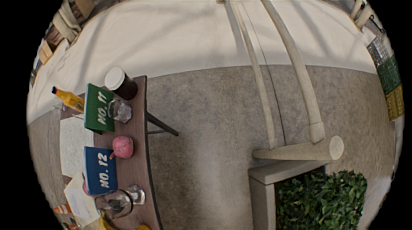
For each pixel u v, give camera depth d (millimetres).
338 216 277
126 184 413
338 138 290
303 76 408
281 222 629
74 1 934
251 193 1000
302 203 488
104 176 359
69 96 346
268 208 649
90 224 339
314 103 384
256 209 866
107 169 381
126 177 419
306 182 603
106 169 377
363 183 306
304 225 388
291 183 716
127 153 392
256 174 845
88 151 318
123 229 362
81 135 444
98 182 326
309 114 393
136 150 443
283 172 696
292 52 434
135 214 386
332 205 300
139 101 484
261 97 820
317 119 373
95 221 352
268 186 679
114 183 395
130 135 455
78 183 389
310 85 398
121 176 419
